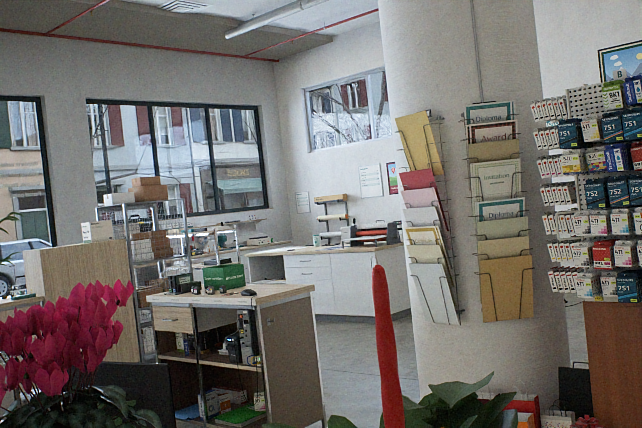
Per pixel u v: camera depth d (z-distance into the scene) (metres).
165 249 7.190
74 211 9.191
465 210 3.621
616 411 3.220
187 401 4.749
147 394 4.039
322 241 11.784
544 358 3.653
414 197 3.662
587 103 3.210
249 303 3.875
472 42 3.578
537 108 3.404
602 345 3.239
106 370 4.207
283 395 3.967
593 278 3.100
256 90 11.862
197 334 4.286
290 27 10.353
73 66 9.323
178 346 4.623
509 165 3.479
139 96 10.081
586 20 8.431
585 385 3.549
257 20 9.331
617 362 3.198
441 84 3.631
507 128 3.478
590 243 3.107
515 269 3.500
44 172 9.046
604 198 2.997
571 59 8.602
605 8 8.264
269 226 11.870
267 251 9.118
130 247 6.652
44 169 9.038
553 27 8.721
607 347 3.224
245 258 10.590
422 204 3.632
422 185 3.616
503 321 3.605
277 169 12.111
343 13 9.898
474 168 3.480
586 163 3.127
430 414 0.737
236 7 9.036
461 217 3.631
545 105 3.373
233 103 11.447
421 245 3.635
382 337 0.606
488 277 3.508
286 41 10.756
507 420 0.681
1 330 1.130
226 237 10.606
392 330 0.609
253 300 3.850
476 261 3.617
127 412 1.206
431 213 3.561
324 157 11.582
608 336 3.216
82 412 1.127
